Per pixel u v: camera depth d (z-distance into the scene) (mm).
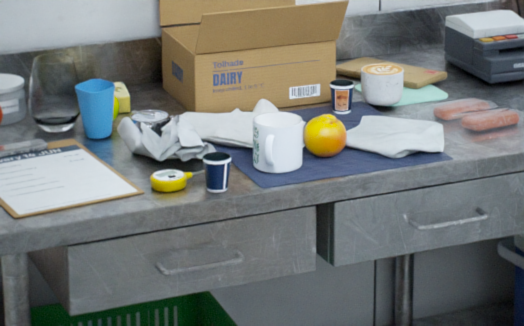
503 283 3705
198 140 2667
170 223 2483
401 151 2708
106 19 3093
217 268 2552
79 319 3003
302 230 2602
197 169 2644
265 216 2564
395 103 3003
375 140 2726
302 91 2994
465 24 3197
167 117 2824
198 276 2540
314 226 2610
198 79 2901
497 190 2753
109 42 3086
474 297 3680
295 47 2962
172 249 2506
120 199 2504
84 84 2807
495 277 3690
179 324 3094
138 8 3116
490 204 2755
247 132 2772
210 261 2542
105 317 3024
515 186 2768
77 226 2414
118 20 3105
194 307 3096
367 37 3336
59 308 2980
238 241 2555
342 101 2932
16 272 2424
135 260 2483
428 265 3597
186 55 2933
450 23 3256
